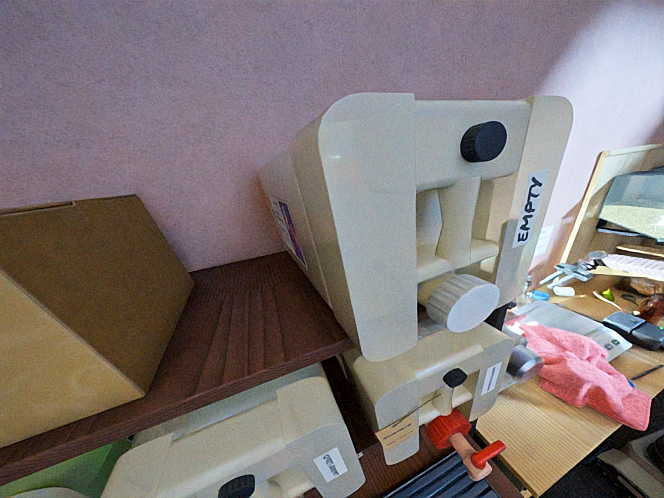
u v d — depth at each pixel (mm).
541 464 573
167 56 379
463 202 179
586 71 752
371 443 407
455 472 537
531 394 739
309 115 495
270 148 493
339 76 486
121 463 225
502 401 728
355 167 184
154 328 270
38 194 388
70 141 377
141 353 233
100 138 389
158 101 397
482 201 230
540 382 773
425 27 511
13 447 185
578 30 672
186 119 421
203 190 478
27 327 158
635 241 1534
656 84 929
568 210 1075
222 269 514
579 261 1076
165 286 335
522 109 174
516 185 198
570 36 670
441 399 373
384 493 533
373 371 294
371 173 174
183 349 274
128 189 431
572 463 569
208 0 370
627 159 1047
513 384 777
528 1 577
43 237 178
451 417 368
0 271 142
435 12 506
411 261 181
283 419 246
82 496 236
